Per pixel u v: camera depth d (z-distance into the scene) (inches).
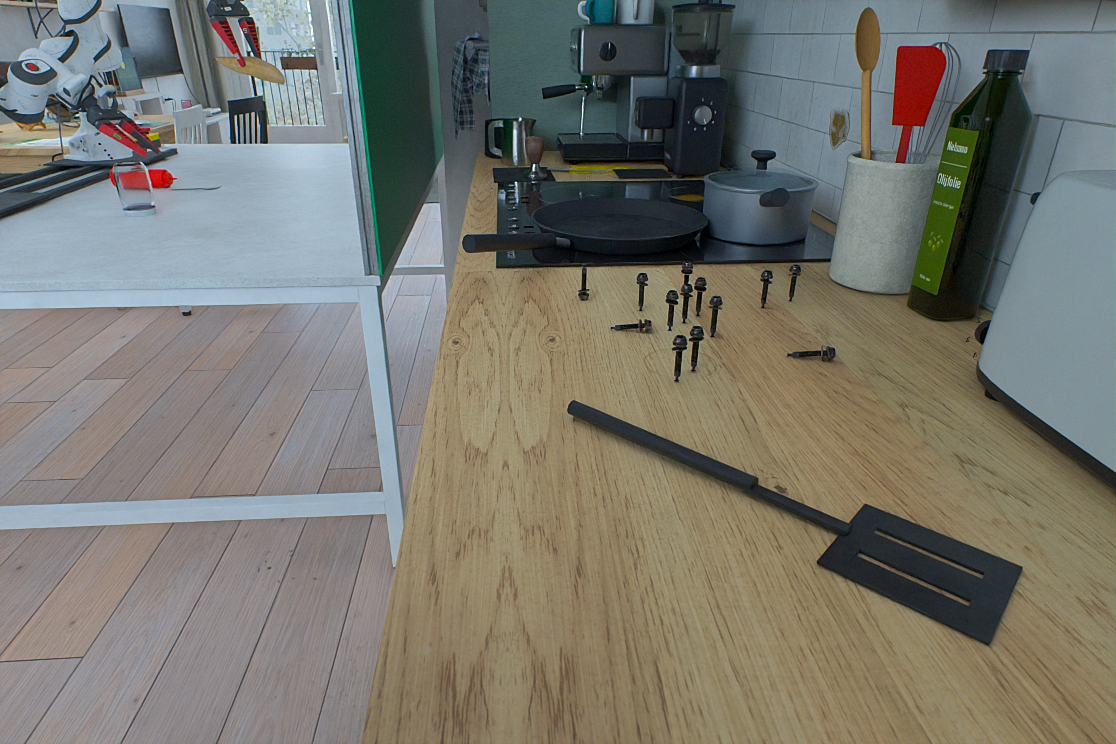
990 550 16.62
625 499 18.38
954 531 17.25
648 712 12.61
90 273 54.97
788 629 14.38
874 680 13.26
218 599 65.05
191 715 54.03
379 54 56.02
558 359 26.31
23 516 62.50
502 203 49.65
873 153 34.05
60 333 122.46
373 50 53.48
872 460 20.11
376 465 85.26
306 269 56.13
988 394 23.57
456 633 14.26
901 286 32.55
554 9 67.72
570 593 15.28
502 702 12.79
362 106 49.30
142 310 132.75
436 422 22.00
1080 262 19.46
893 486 18.95
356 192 51.82
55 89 79.50
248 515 64.08
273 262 57.82
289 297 55.38
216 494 79.84
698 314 30.35
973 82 31.84
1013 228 29.58
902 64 29.72
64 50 90.03
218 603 64.59
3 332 122.78
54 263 57.30
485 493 18.60
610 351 26.99
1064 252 20.04
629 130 64.40
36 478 82.67
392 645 13.97
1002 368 22.67
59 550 71.20
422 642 14.04
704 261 37.14
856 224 32.39
